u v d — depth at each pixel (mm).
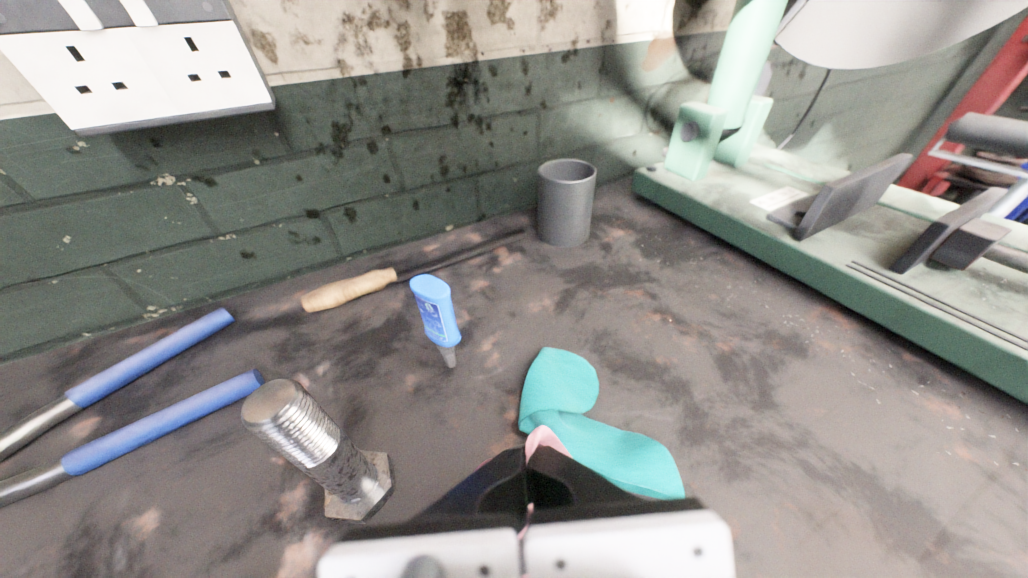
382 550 72
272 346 372
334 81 366
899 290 330
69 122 267
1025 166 1273
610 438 272
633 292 415
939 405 294
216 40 278
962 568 214
